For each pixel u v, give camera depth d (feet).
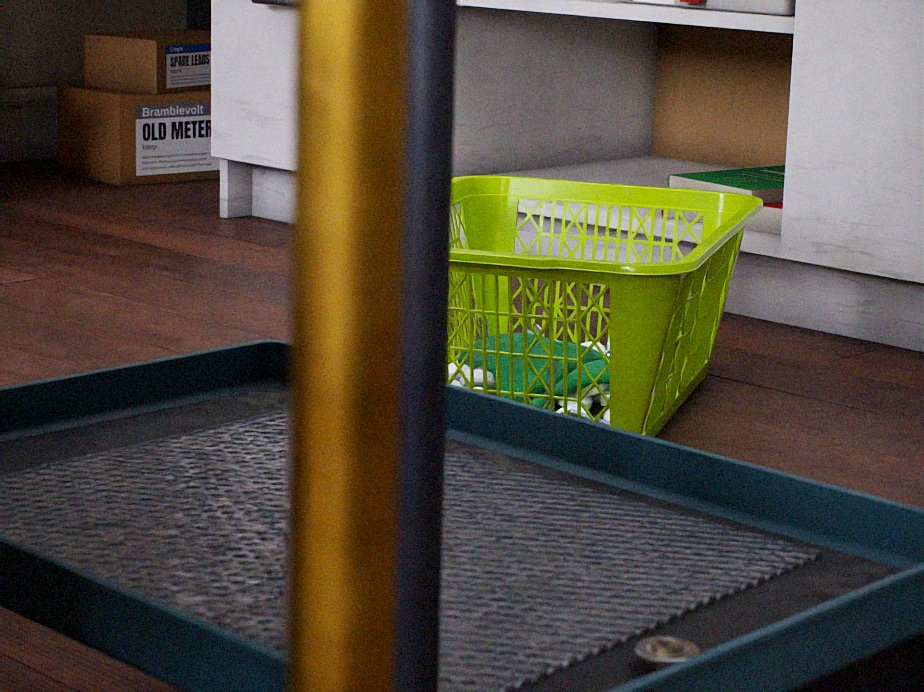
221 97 9.988
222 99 9.984
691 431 6.429
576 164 9.917
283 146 9.713
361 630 1.139
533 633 3.067
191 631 2.817
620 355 5.852
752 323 8.085
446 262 2.330
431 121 2.277
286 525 3.545
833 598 3.262
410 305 2.324
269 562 3.349
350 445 1.113
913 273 7.376
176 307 8.041
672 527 3.601
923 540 3.415
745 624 3.133
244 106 9.875
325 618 1.135
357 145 1.077
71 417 4.162
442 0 2.252
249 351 4.486
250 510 3.623
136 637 2.912
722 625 3.126
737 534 3.573
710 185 8.256
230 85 9.927
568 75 9.765
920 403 6.877
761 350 7.604
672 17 8.114
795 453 6.212
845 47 7.447
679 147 10.211
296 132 1.093
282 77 9.650
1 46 11.806
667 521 3.634
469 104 9.299
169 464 3.891
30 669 4.340
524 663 2.947
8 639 4.506
